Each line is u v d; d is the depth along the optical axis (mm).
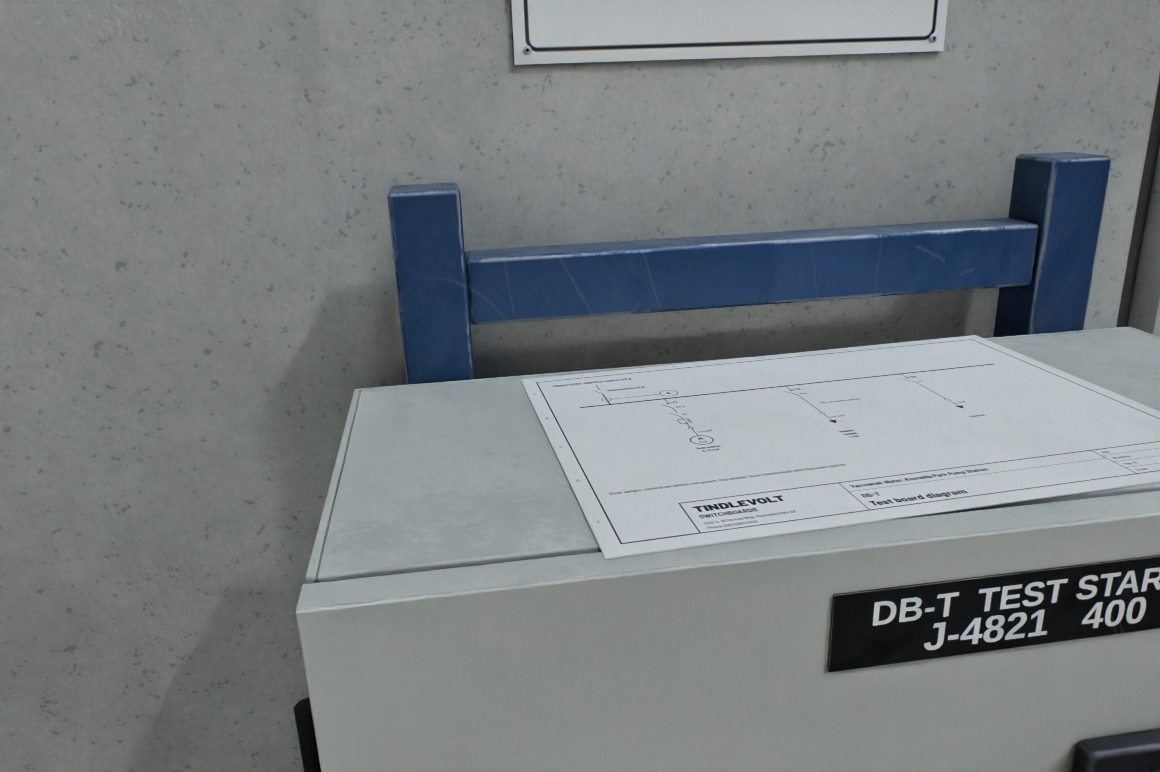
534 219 567
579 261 511
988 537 325
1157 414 427
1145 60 597
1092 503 344
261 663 639
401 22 517
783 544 322
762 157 577
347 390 583
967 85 583
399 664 303
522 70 536
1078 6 578
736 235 546
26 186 514
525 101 543
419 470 395
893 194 599
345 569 316
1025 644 343
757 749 341
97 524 586
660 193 574
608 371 519
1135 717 367
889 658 335
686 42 543
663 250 517
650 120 558
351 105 528
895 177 596
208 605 617
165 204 529
